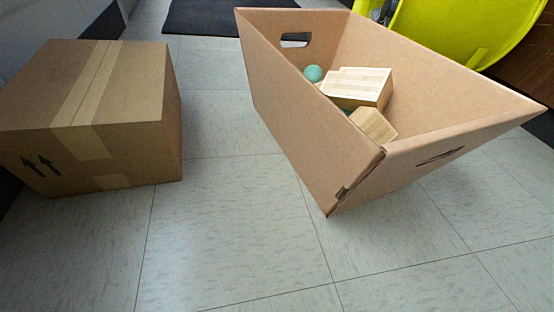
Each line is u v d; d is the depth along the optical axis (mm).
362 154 234
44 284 304
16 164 315
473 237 439
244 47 494
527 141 704
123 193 410
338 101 513
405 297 349
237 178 466
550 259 426
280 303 323
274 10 491
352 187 292
